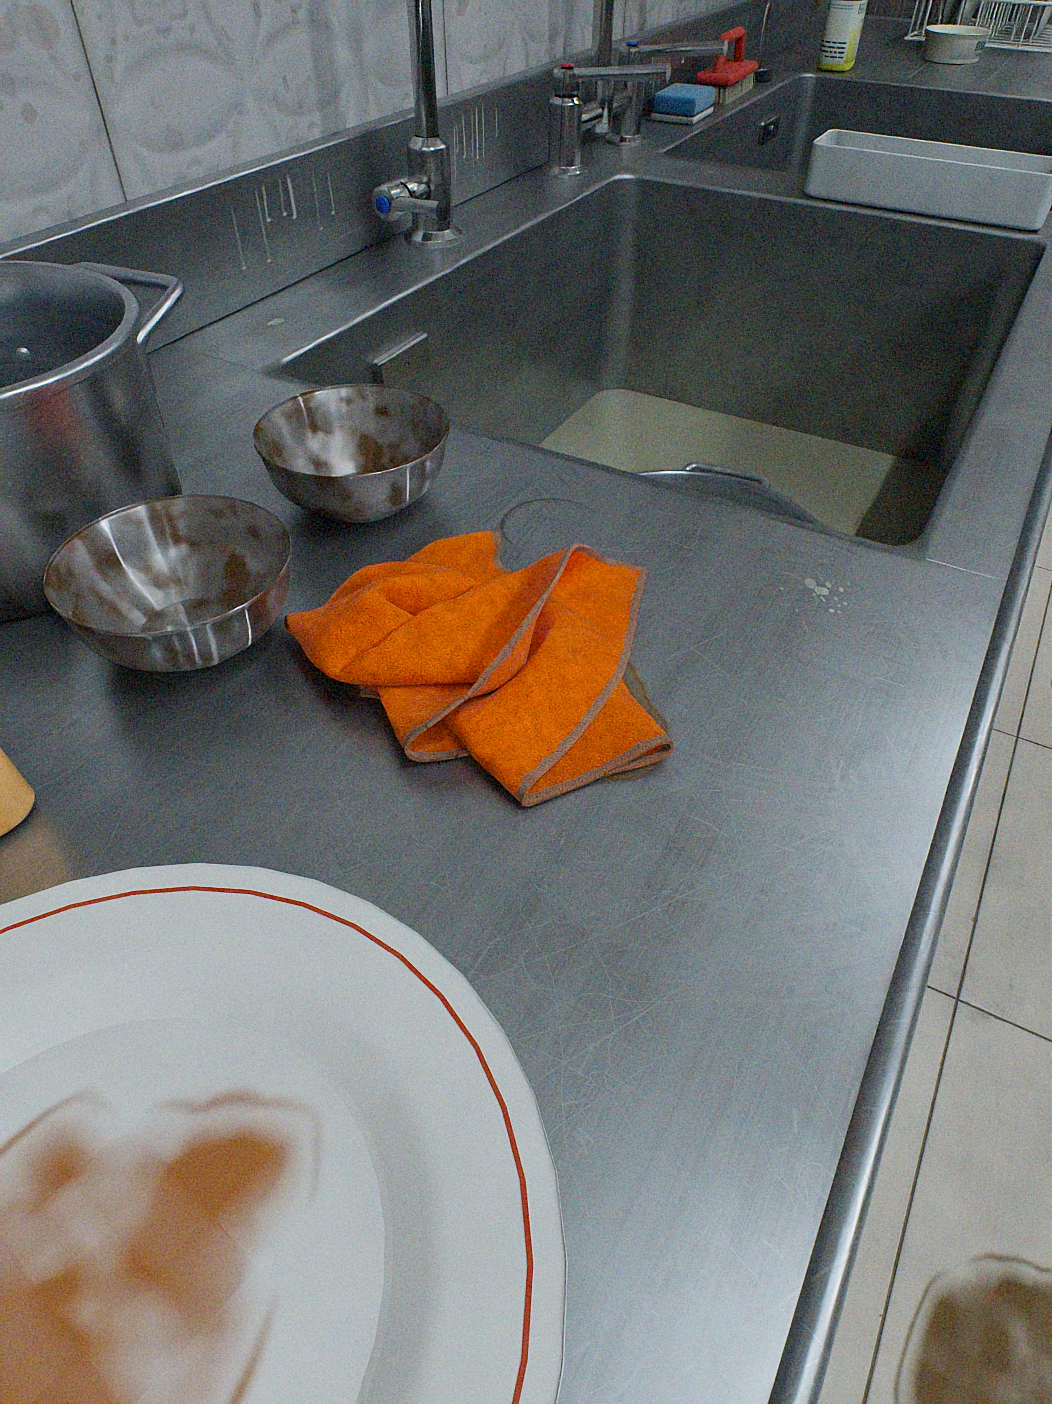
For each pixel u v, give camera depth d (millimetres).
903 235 994
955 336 1030
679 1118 292
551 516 547
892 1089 294
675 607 484
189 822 377
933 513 555
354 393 570
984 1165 1126
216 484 571
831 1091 298
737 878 359
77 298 519
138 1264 240
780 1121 291
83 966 292
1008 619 470
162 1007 293
